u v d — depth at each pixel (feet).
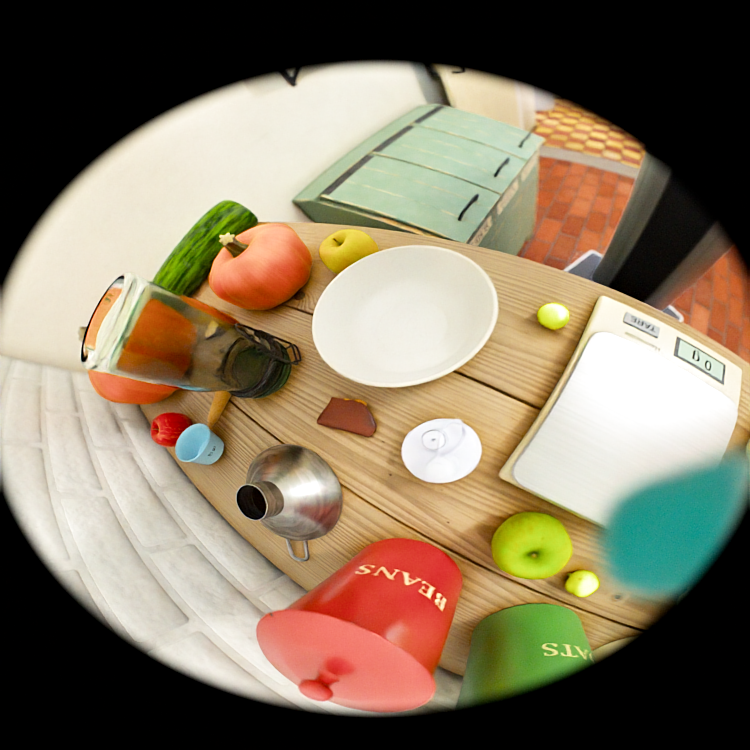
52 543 0.404
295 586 0.890
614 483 0.551
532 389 0.774
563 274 0.798
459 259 0.744
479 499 0.758
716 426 0.450
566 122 3.976
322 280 1.163
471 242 2.126
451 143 1.849
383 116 1.887
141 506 0.855
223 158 1.329
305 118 1.447
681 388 0.520
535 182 2.567
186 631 0.444
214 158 1.281
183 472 1.280
